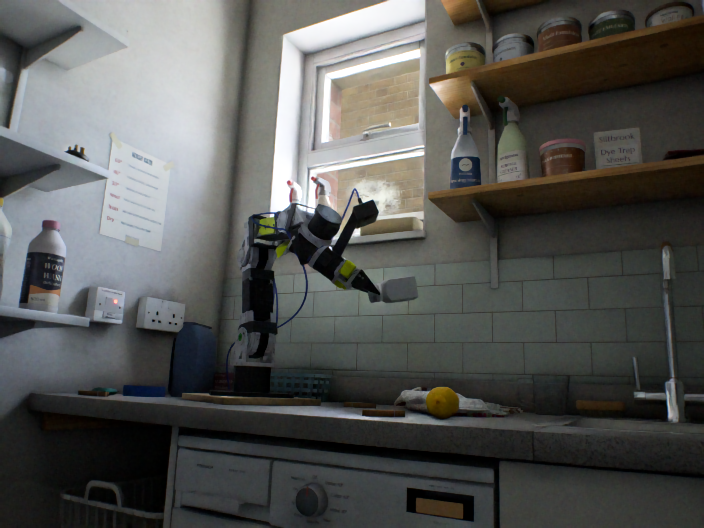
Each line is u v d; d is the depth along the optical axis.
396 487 0.809
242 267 1.327
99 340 1.405
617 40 1.160
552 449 0.696
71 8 1.125
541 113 1.436
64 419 1.281
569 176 1.151
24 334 1.235
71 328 1.339
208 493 0.967
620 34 1.160
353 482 0.843
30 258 1.107
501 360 1.350
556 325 1.305
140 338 1.520
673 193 1.193
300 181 1.953
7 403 1.190
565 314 1.300
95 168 1.154
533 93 1.383
